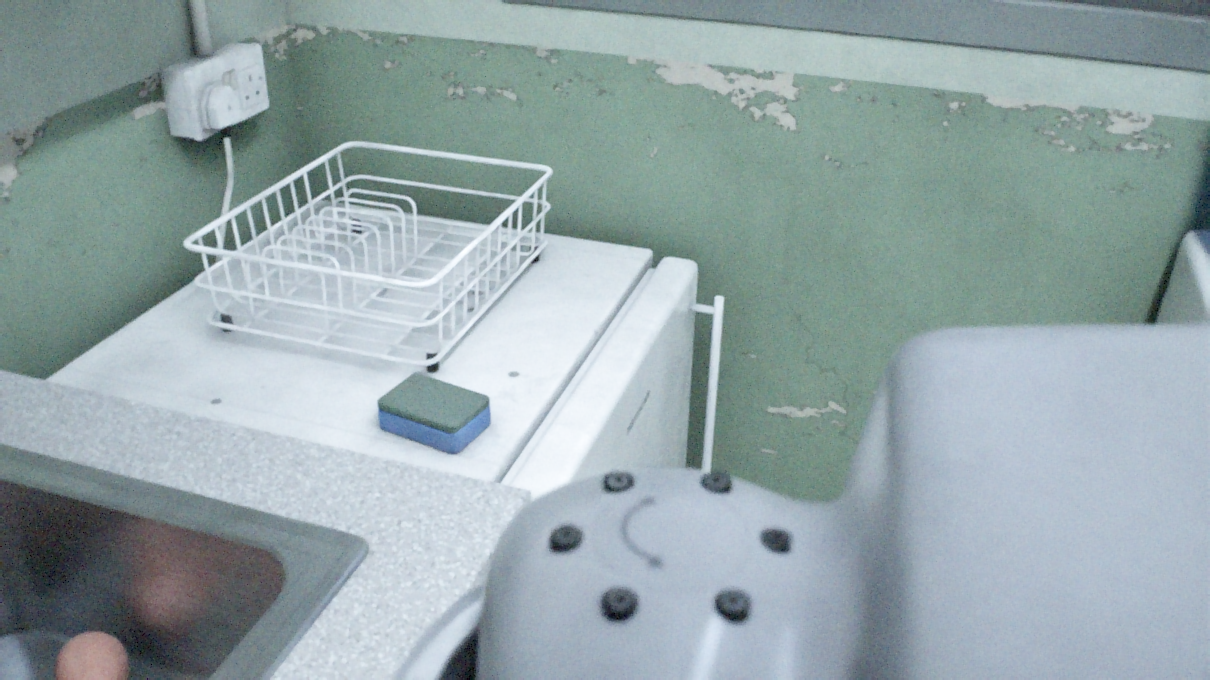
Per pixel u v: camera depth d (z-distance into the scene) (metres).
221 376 1.113
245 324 1.170
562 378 1.126
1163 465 0.200
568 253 1.395
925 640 0.163
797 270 1.389
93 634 0.898
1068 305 1.295
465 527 0.860
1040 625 0.162
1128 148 1.187
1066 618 0.164
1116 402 0.219
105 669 0.871
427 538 0.848
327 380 1.110
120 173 1.200
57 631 0.968
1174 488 0.193
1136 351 0.238
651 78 1.329
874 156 1.286
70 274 1.153
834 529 0.221
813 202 1.339
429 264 1.359
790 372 1.464
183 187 1.309
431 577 0.808
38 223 1.098
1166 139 1.170
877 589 0.190
